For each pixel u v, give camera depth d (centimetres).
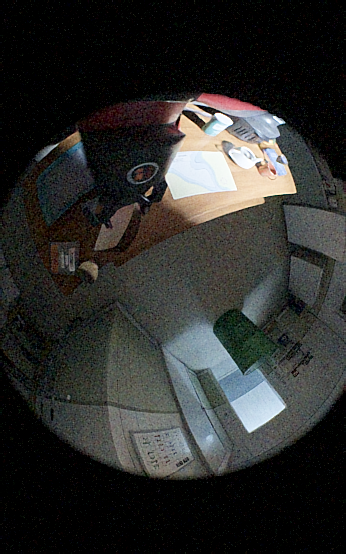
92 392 41.0
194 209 41.2
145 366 97.4
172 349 182.3
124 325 110.7
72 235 31.2
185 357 203.3
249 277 166.6
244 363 115.7
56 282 34.8
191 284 142.2
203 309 163.6
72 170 18.1
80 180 22.4
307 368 118.2
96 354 68.6
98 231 34.6
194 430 61.5
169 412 68.3
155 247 114.0
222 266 144.5
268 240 150.6
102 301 118.9
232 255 142.3
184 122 18.2
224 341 157.8
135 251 68.6
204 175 35.0
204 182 36.5
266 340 118.7
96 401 35.5
